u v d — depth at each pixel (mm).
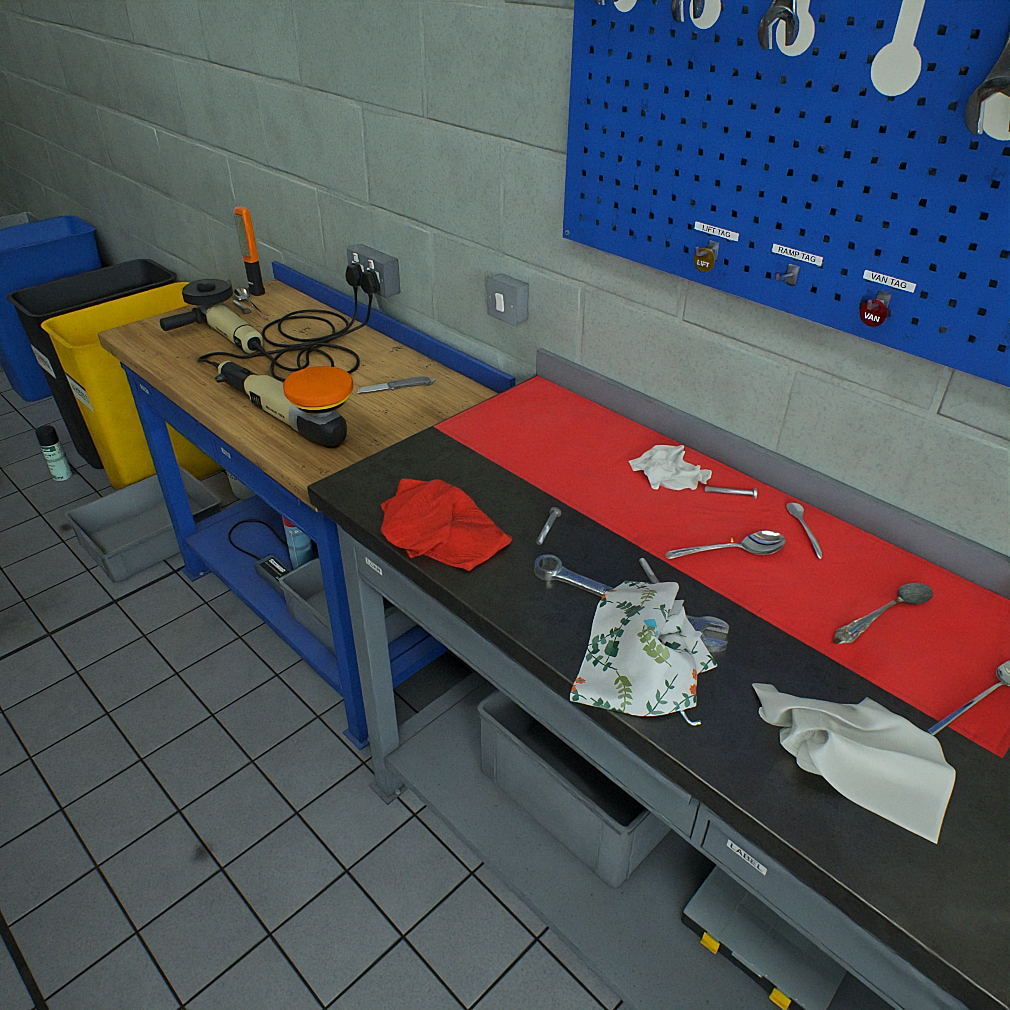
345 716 2132
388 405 1803
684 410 1519
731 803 936
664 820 1112
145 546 2546
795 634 1146
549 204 1542
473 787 1785
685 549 1276
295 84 1960
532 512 1367
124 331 2092
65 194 3457
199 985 1609
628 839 1508
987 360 1072
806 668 1097
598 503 1387
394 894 1756
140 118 2636
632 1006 1450
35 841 1848
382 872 1795
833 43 1043
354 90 1810
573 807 1574
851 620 1169
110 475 2863
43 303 2837
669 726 1020
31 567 2588
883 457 1271
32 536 2711
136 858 1817
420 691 2200
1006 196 978
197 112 2353
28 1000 1585
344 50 1777
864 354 1222
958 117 979
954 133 989
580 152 1401
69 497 2885
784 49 1089
